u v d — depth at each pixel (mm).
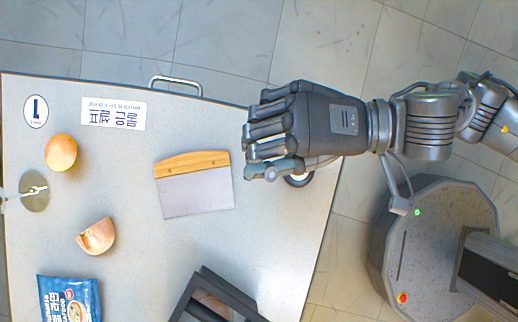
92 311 692
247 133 388
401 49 1076
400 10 1020
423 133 345
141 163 593
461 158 1239
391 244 1157
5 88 521
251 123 386
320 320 1574
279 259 671
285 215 634
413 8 1015
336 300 1531
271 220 639
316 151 369
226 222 641
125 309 719
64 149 525
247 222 641
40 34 1052
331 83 1146
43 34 1052
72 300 672
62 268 678
